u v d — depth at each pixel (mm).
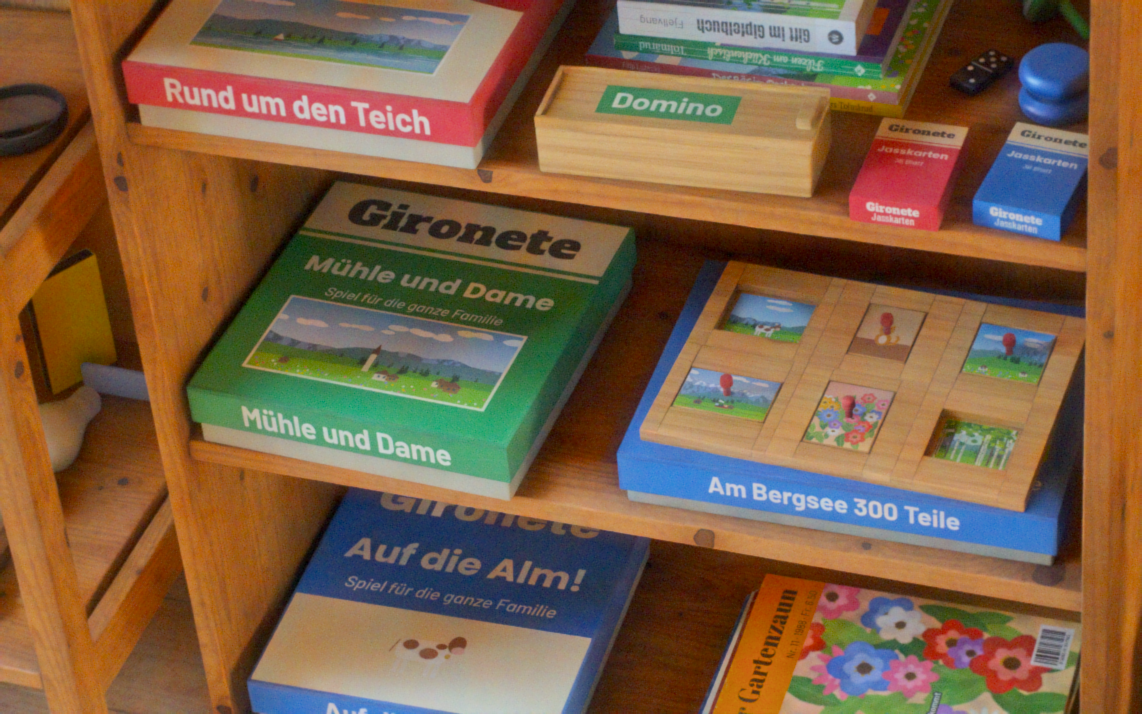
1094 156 1905
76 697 2427
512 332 2333
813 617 2496
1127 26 1870
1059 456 2170
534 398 2268
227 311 2397
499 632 2491
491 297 2371
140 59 2151
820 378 2249
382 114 2094
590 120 2055
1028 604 2536
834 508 2180
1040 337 2262
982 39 2168
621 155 2061
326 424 2284
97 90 2166
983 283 2411
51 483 2335
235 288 2406
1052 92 2053
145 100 2163
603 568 2540
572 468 2284
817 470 2179
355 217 2474
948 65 2145
